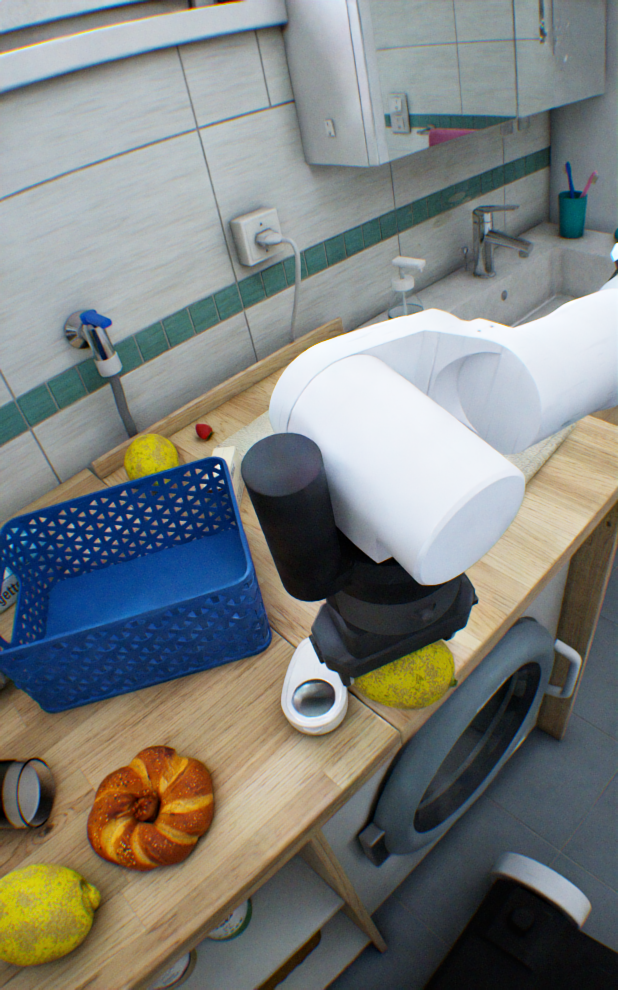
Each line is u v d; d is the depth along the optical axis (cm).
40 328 77.4
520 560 63.7
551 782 125.9
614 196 138.4
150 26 67.4
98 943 40.5
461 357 31.6
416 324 31.0
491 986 83.7
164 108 75.9
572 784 124.5
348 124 84.6
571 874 110.1
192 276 90.6
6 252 70.1
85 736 55.4
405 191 114.4
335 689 52.3
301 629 61.6
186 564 70.5
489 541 27.2
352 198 106.0
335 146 89.0
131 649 54.6
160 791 47.4
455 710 76.6
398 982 100.4
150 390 93.7
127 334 87.0
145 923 41.5
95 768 52.6
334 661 40.9
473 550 26.7
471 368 32.7
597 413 109.3
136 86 71.9
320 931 103.4
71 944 37.7
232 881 43.4
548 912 89.4
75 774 52.4
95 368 85.6
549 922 88.3
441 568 25.7
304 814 47.0
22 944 35.9
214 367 100.6
